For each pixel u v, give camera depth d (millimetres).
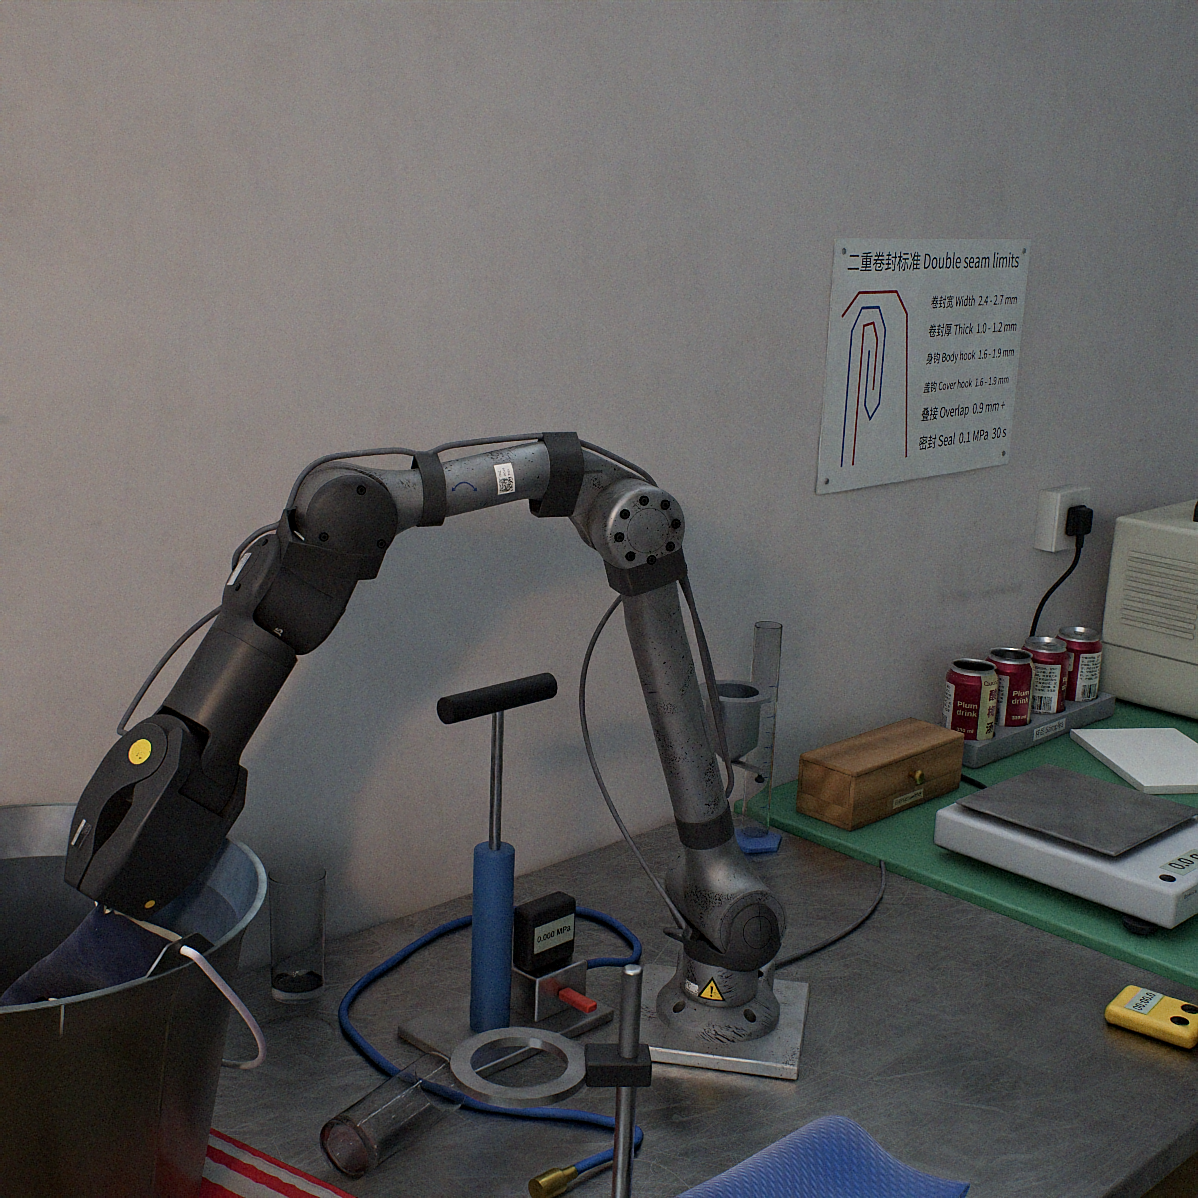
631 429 1740
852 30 1862
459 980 1498
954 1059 1397
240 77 1337
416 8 1443
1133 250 2404
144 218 1303
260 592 1156
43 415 1277
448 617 1613
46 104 1229
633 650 1317
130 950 1142
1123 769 2086
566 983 1424
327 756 1542
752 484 1900
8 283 1237
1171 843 1735
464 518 1602
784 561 1971
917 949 1596
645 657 1308
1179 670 2318
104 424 1315
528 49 1540
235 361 1387
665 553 1265
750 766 1663
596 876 1733
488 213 1546
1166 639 2326
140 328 1320
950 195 2058
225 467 1401
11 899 1228
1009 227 2165
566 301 1638
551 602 1709
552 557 1697
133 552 1356
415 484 1199
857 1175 1203
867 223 1952
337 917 1591
